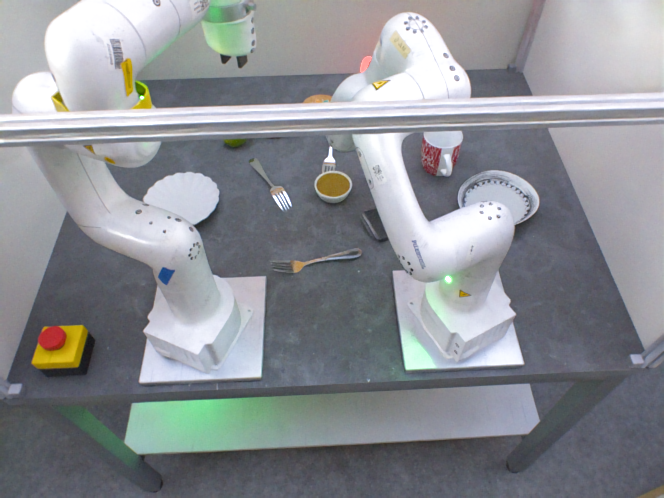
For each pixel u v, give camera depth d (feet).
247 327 2.980
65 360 2.716
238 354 2.878
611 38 3.140
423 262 2.180
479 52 4.444
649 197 2.838
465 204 3.541
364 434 4.341
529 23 4.199
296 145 3.984
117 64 1.550
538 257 3.336
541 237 3.435
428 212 3.570
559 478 4.841
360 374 2.856
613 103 1.403
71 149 1.818
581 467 4.899
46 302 3.137
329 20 4.144
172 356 2.814
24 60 3.132
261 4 4.011
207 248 3.384
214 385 2.818
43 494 4.761
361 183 3.738
